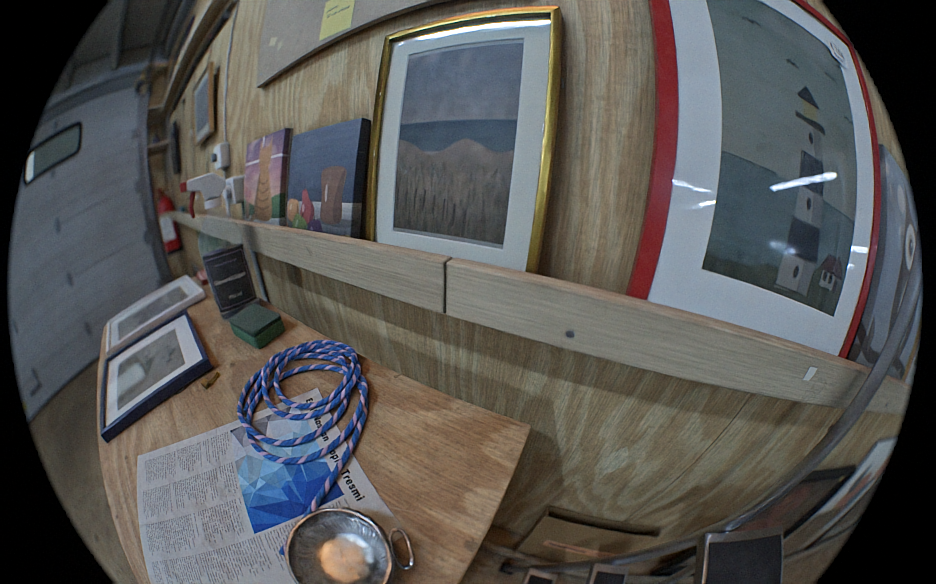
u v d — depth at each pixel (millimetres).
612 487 380
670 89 137
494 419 278
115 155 730
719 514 284
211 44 405
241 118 447
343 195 330
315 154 342
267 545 119
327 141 326
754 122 110
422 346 432
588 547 448
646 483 342
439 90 239
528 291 217
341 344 369
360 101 303
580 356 312
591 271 268
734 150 131
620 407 313
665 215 173
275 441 212
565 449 389
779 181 114
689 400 260
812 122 67
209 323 386
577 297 200
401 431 258
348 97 307
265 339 355
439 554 147
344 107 317
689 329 165
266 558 108
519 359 356
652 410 291
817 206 93
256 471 181
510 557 575
